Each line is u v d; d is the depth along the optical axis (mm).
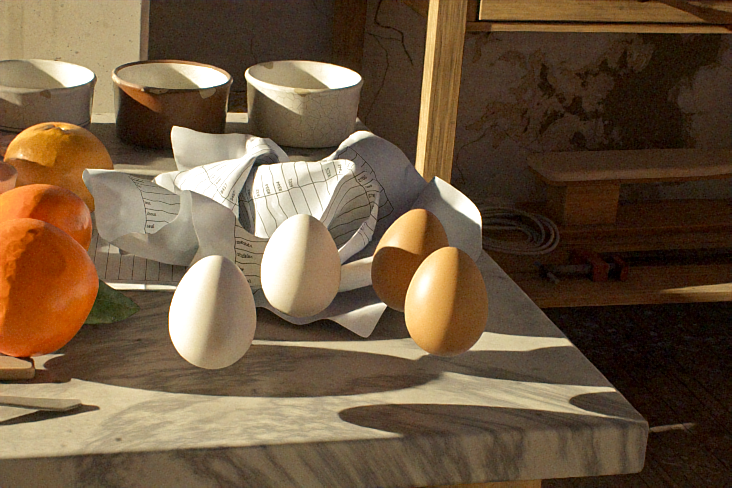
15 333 882
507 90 3158
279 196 1033
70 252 902
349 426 871
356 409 890
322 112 1303
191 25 2964
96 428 848
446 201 1082
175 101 1270
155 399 884
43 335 887
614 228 2995
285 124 1306
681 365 3120
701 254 2888
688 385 3034
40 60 1318
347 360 947
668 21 2553
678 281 2812
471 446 877
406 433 868
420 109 2532
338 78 1365
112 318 979
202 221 986
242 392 899
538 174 2970
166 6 2941
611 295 2734
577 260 2820
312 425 869
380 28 3054
